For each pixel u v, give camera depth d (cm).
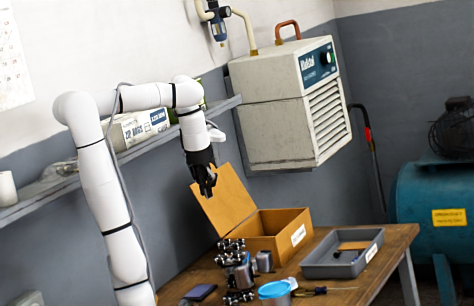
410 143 434.5
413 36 420.7
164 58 295.2
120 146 244.5
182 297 258.7
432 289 435.0
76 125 200.2
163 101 214.2
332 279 250.2
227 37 336.2
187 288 268.7
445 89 419.1
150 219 276.8
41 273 230.4
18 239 224.4
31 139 233.2
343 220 415.9
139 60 282.1
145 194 276.1
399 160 439.6
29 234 228.2
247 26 326.2
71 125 200.1
